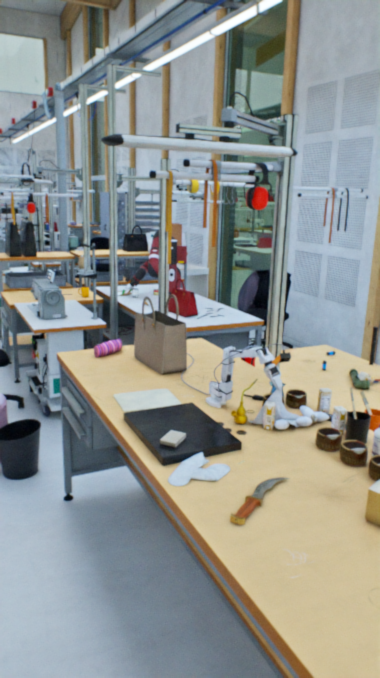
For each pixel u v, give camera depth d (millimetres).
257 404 2263
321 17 5616
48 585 2439
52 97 8472
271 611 1130
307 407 2103
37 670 2004
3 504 3061
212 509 1493
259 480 1654
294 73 6075
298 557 1303
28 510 3010
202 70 8047
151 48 5427
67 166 16013
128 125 11125
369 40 5054
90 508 3045
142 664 2042
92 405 2293
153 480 1671
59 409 4155
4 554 2639
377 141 5076
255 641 1833
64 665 2028
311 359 3403
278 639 1076
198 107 8267
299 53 5988
